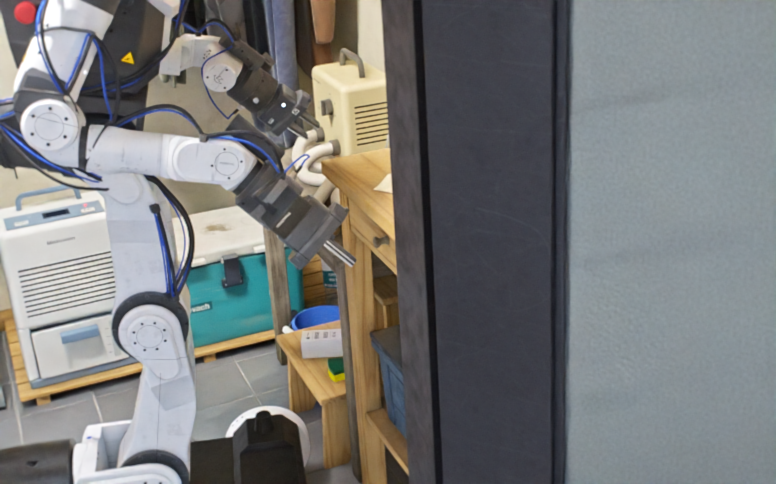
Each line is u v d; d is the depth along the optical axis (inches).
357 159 85.57
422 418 45.41
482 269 36.36
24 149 73.65
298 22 120.82
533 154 33.71
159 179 78.07
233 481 92.17
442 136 35.16
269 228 62.44
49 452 85.07
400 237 43.35
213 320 123.15
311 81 137.97
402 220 42.74
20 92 61.73
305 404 113.13
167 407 83.42
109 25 69.14
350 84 105.40
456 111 34.53
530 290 35.70
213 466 94.29
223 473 93.28
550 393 36.90
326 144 108.52
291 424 97.91
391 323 100.89
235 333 124.89
